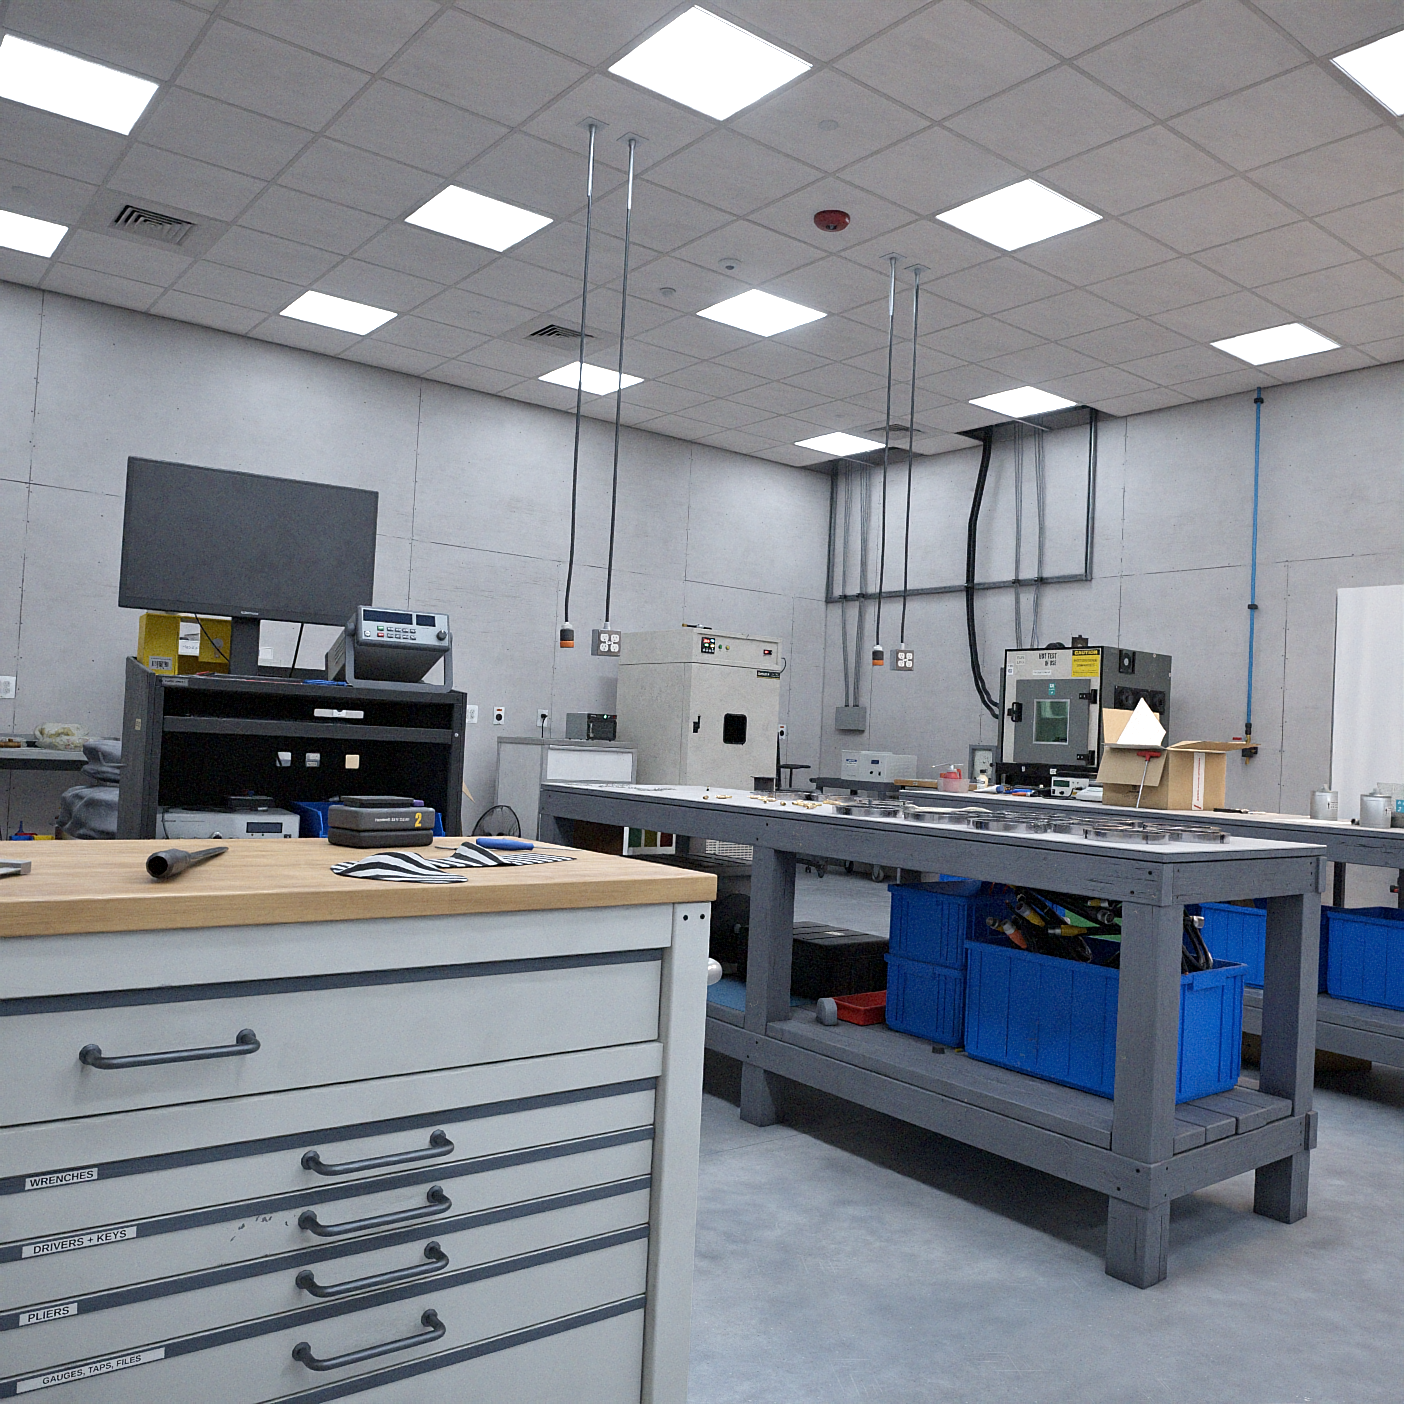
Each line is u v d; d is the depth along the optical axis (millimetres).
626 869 1400
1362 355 7157
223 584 2740
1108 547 8760
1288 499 7721
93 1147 1001
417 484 8595
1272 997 2822
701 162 5195
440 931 1189
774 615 10677
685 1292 1374
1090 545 8846
